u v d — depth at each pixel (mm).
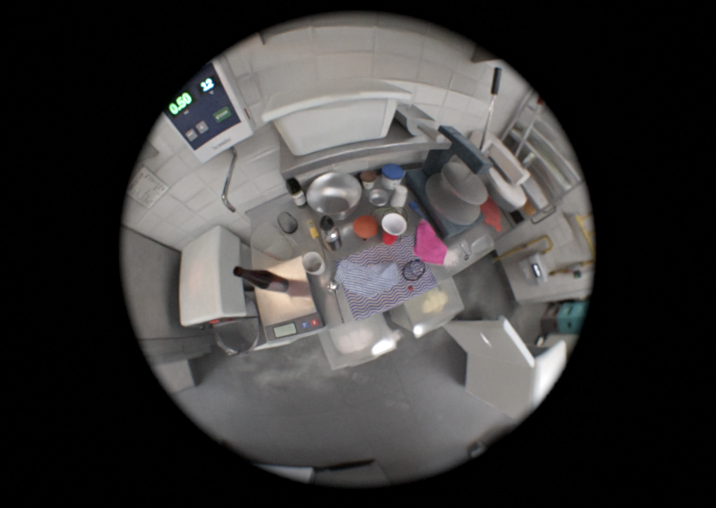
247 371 1068
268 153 465
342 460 660
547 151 472
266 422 825
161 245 430
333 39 166
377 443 778
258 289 520
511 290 1285
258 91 241
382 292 579
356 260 628
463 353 1145
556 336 791
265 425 803
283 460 582
